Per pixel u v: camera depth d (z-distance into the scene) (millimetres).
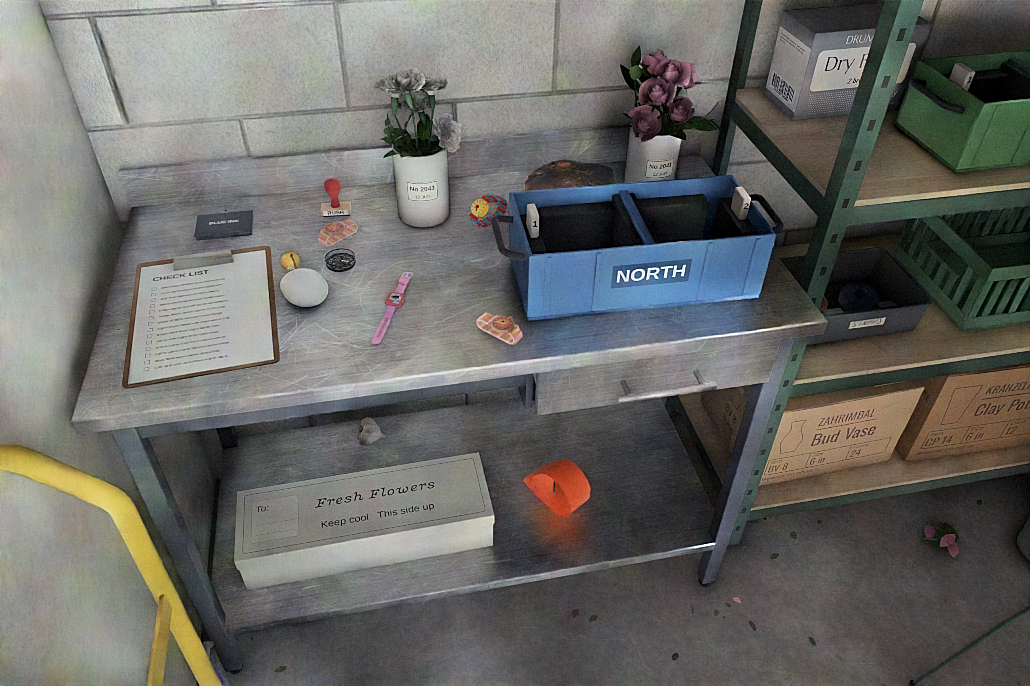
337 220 1522
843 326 1666
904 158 1442
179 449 1793
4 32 1152
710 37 1574
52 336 1185
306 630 1791
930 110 1439
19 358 1070
